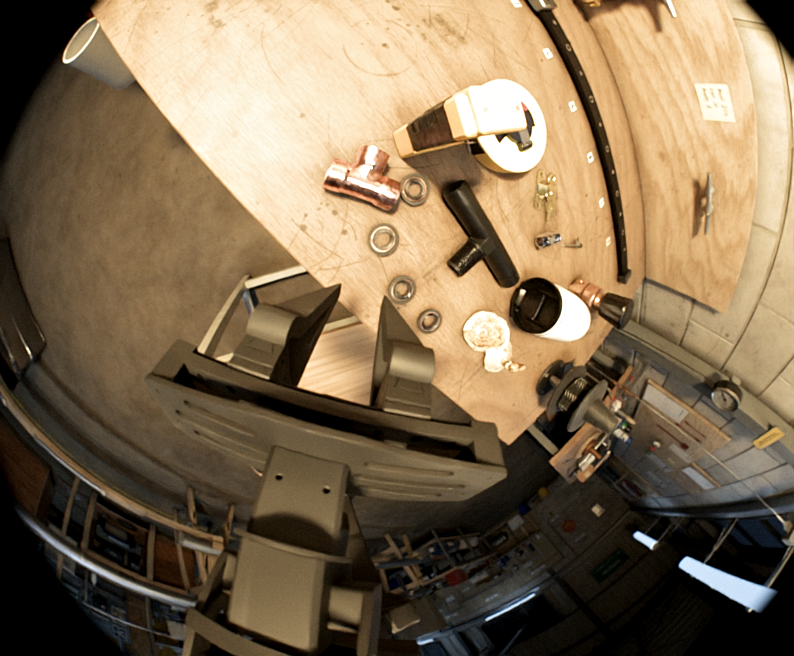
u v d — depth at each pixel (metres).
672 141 0.287
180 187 0.663
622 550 3.149
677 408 0.844
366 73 0.179
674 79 0.173
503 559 4.651
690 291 0.494
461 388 0.423
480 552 4.741
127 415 0.800
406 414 0.094
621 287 0.574
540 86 0.251
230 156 0.165
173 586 0.703
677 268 0.502
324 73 0.164
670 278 0.548
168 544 1.109
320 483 0.068
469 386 0.430
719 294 0.388
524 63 0.227
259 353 0.090
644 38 0.150
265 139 0.173
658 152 0.341
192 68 0.098
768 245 0.187
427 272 0.305
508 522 5.077
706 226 0.318
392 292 0.290
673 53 0.128
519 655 2.195
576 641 1.855
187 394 0.059
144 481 0.944
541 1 0.152
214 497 1.300
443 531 3.525
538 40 0.212
